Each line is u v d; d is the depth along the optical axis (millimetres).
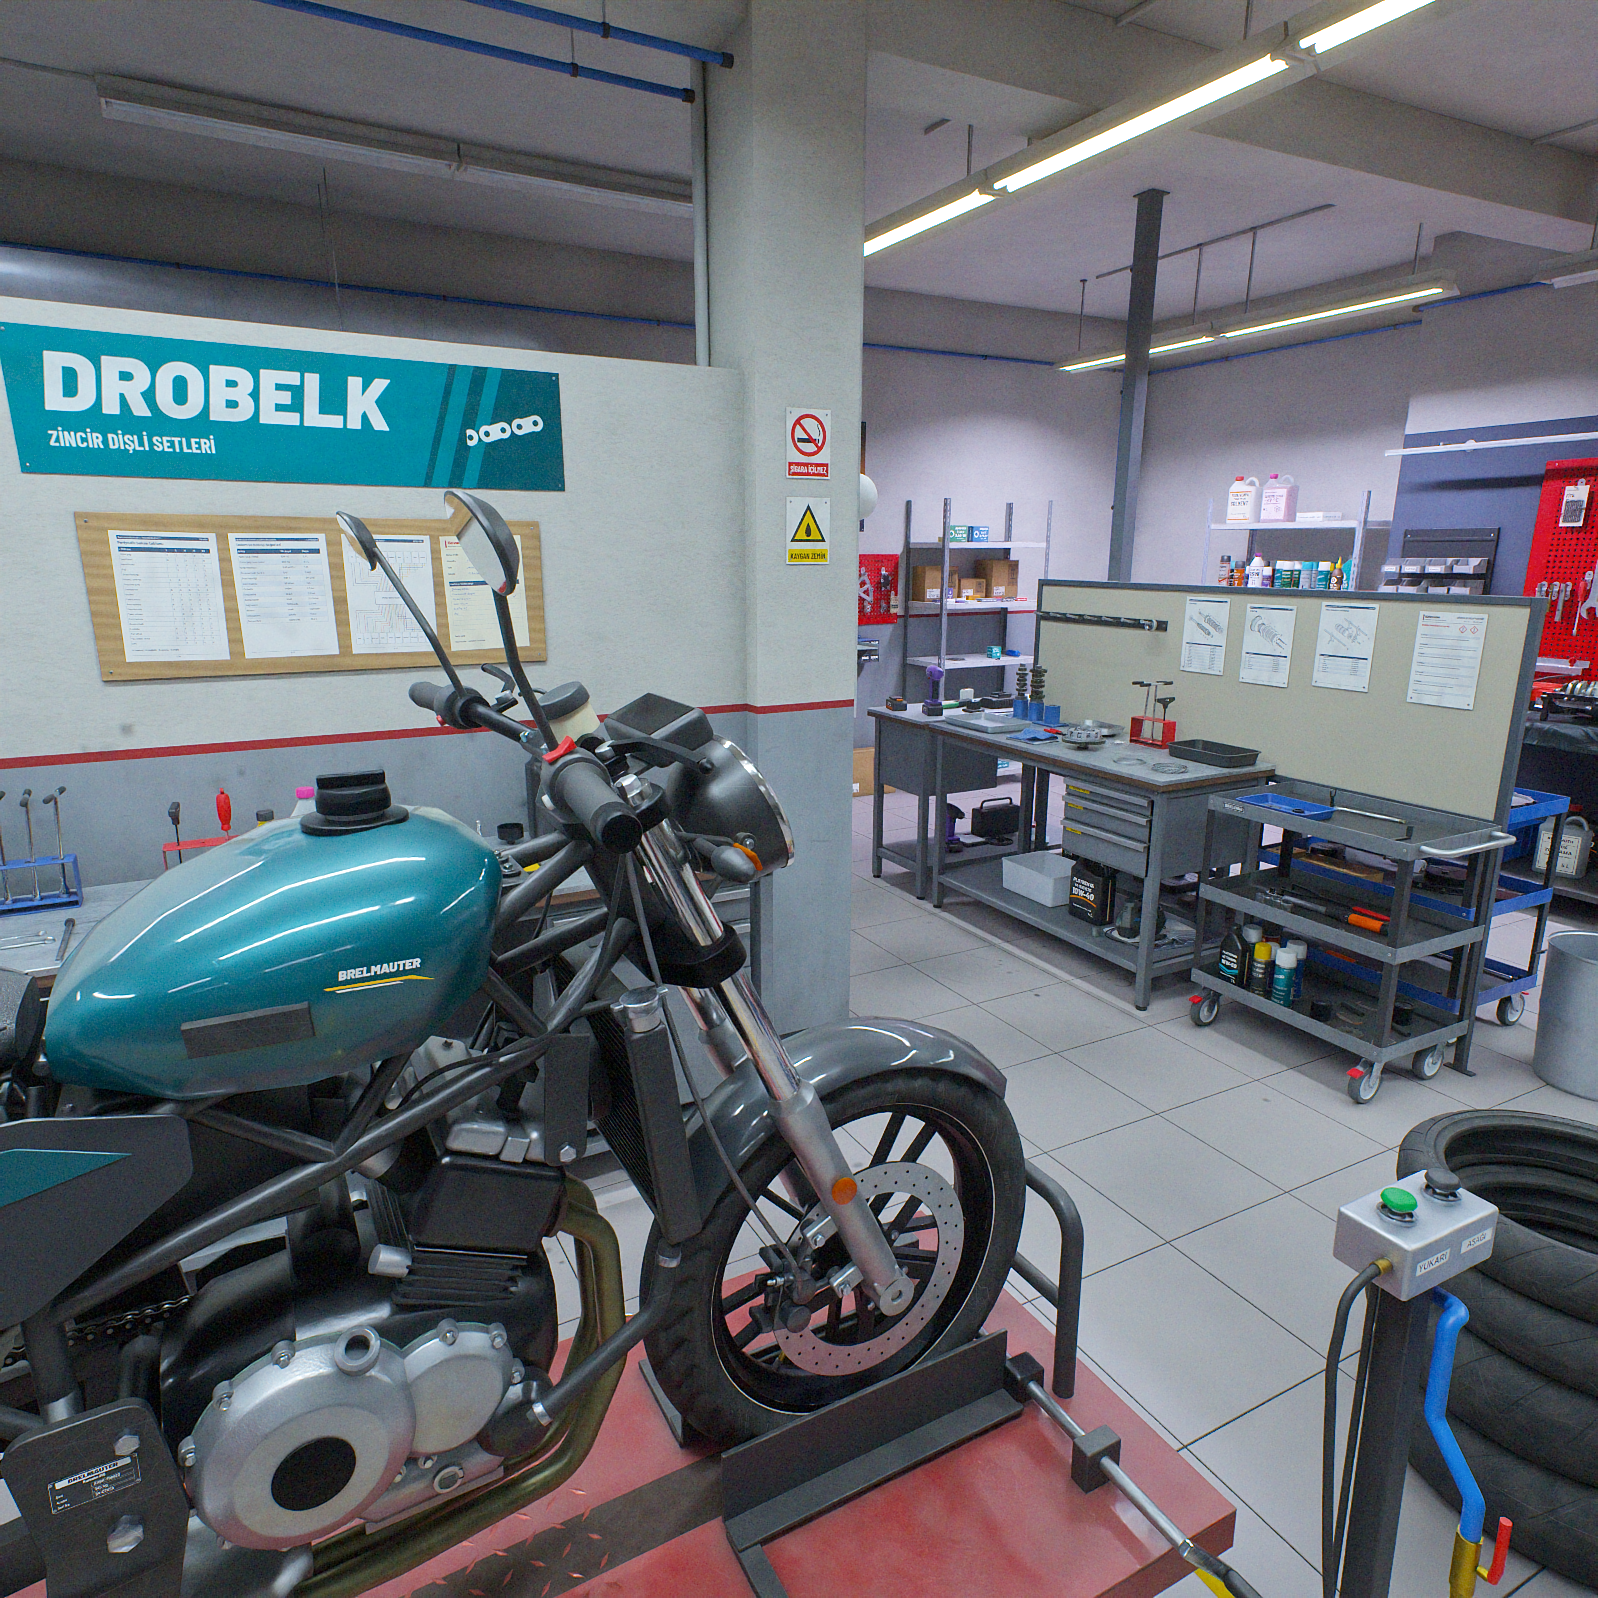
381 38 3521
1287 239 5795
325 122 4180
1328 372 6794
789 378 3065
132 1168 860
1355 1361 2297
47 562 2392
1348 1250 1254
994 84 3226
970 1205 1512
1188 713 4346
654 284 6131
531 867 2669
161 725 2562
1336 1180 2936
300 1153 932
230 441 2504
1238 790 3762
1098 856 4072
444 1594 1268
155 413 2426
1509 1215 2187
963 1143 1461
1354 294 5101
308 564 2630
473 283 5676
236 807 2677
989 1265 1511
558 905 2595
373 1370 981
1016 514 7729
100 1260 903
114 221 4919
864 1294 1382
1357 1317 2425
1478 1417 1857
